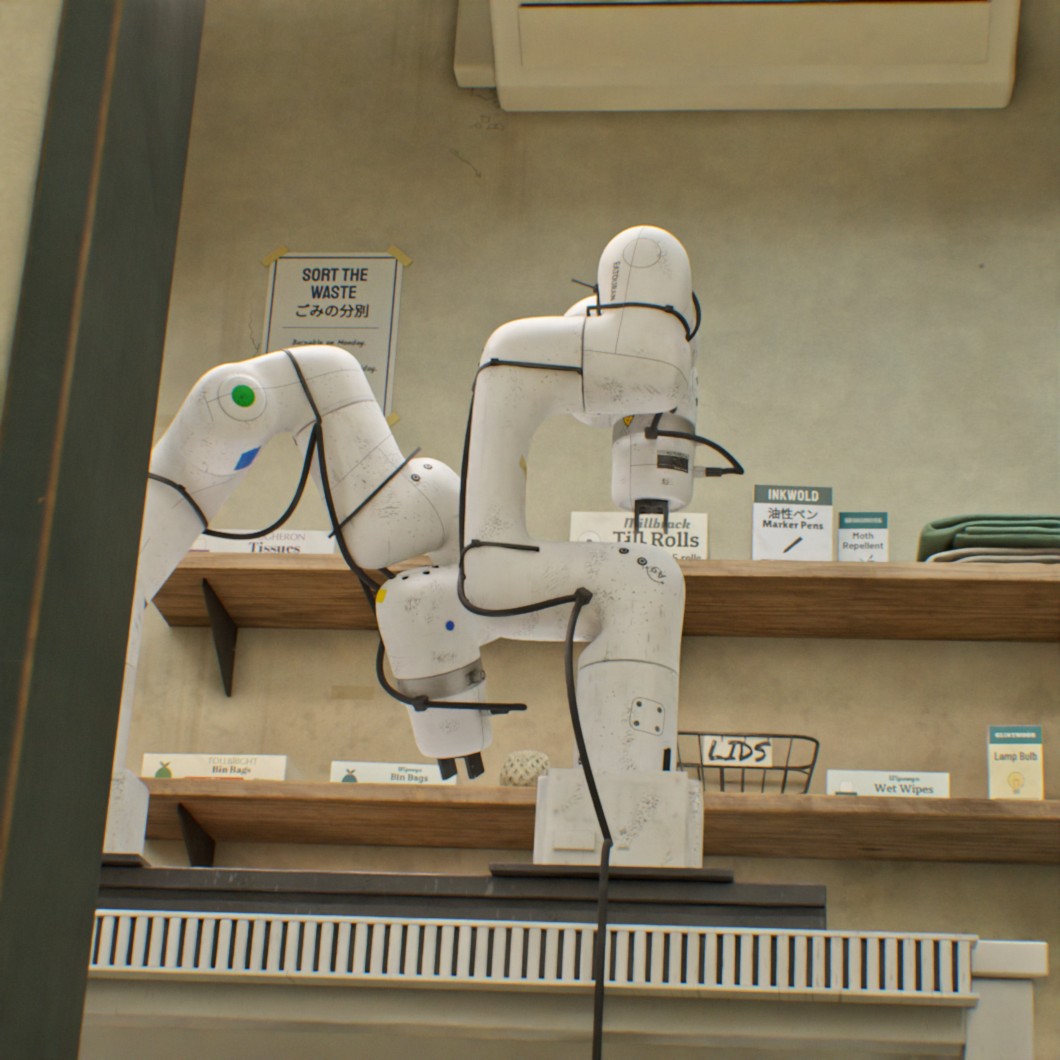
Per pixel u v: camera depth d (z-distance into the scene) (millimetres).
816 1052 1985
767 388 3483
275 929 1677
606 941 1646
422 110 3721
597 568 1833
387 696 3363
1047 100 3616
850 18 3505
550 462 3473
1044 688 3271
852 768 3256
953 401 3445
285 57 3784
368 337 3579
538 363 1903
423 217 3649
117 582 935
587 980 1637
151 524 2052
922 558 3224
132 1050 2180
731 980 1626
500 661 3366
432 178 3673
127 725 1873
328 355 2026
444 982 1652
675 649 1829
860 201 3583
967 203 3563
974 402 3441
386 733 3342
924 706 3279
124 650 946
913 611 3203
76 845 886
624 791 1724
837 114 3643
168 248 1005
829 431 3447
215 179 3712
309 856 3287
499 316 3571
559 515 3440
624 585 1826
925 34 3512
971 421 3431
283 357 2015
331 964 1665
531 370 1906
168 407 3570
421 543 2020
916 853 3154
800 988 1617
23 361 875
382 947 1664
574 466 3467
